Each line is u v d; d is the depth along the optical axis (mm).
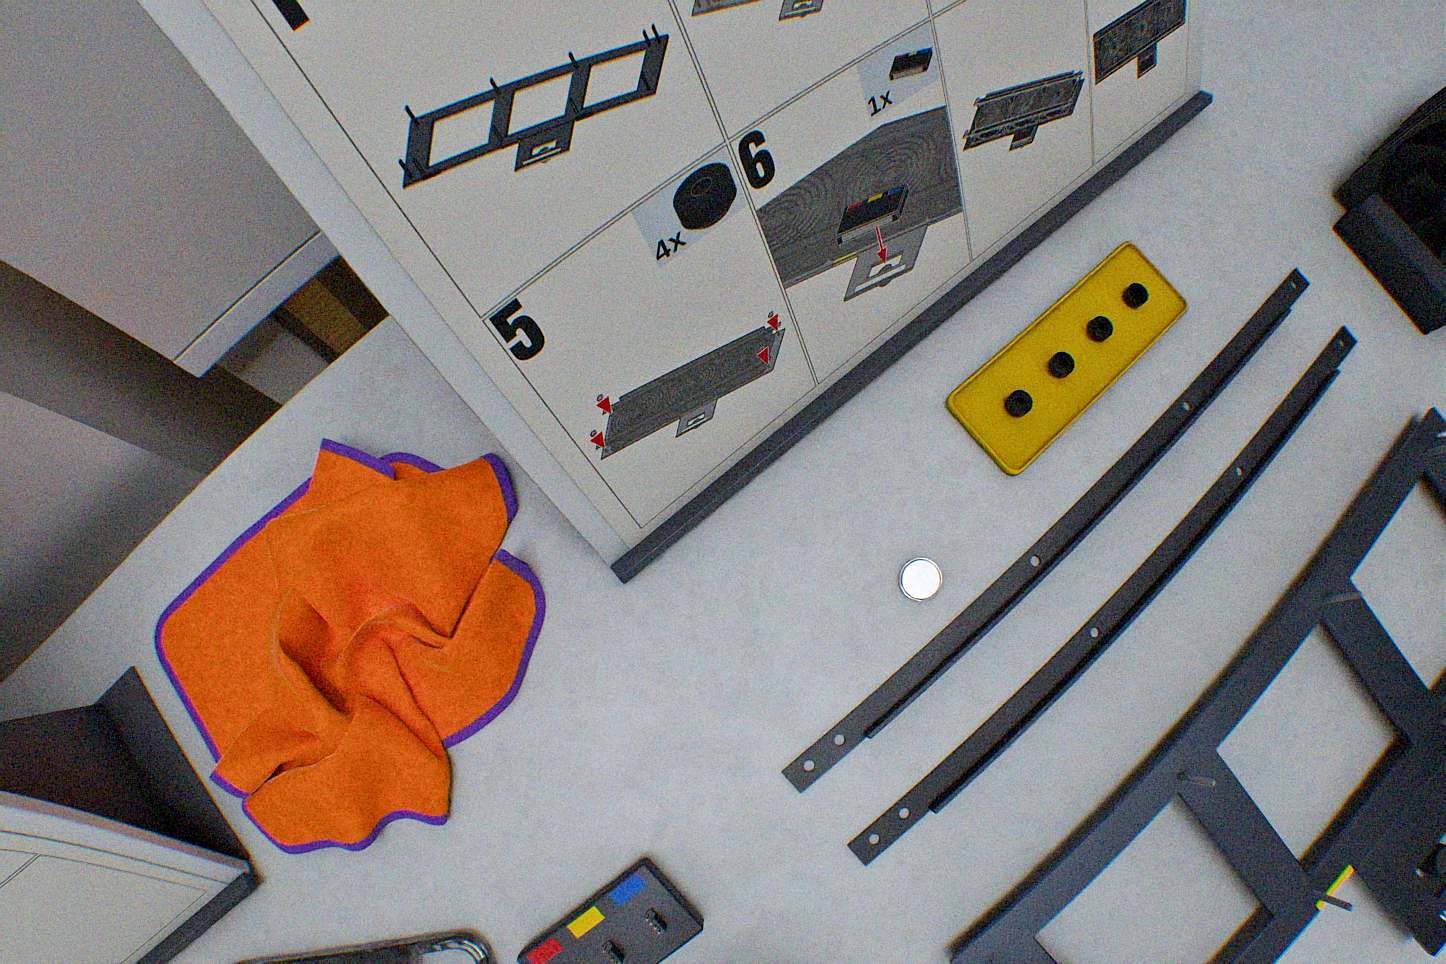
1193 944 334
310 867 341
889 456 380
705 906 341
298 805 323
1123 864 343
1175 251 404
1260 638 364
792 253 310
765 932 339
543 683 360
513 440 286
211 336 345
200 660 358
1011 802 350
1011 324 394
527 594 361
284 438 381
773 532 373
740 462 365
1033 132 348
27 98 198
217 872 317
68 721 318
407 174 206
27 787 271
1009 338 392
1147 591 364
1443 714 337
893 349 373
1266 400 388
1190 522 372
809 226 306
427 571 343
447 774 342
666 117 242
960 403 383
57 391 308
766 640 364
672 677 361
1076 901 340
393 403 385
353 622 354
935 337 392
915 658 360
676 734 356
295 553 331
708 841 347
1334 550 354
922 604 367
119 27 201
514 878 343
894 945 337
